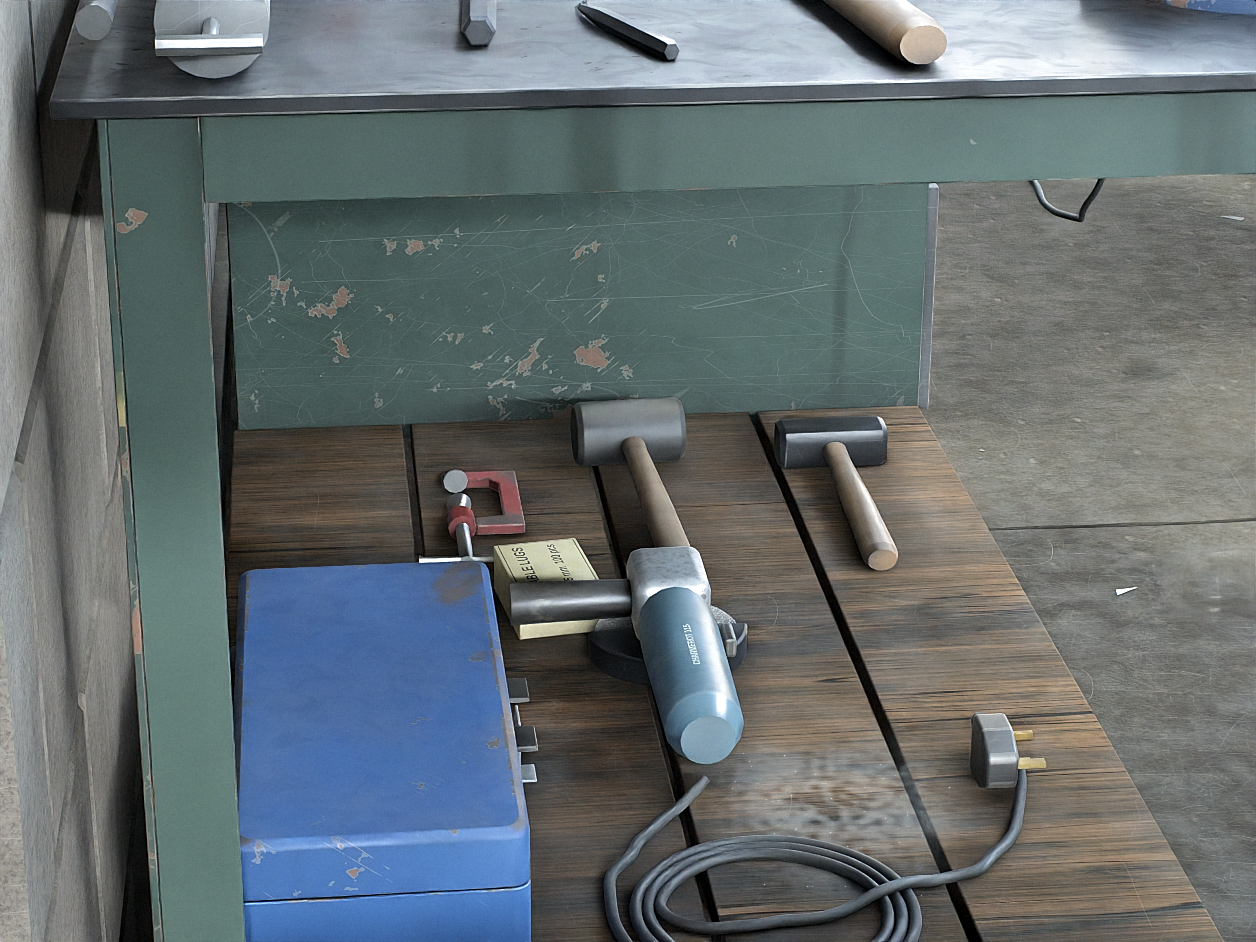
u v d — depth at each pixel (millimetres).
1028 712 2144
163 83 1373
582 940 1842
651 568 2190
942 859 1954
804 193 2664
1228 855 2384
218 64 1371
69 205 1659
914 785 2041
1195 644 2761
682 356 2714
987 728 2017
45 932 1397
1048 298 3724
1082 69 1408
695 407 2736
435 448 2633
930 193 2686
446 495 2529
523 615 2188
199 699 1496
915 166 1427
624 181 1412
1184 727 2599
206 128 1378
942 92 1392
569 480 2563
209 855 1533
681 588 2164
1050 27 1490
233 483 2552
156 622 1476
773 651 2239
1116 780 2046
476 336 2683
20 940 1301
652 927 1844
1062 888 1906
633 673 2182
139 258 1399
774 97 1383
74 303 1669
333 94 1358
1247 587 2885
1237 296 3735
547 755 2077
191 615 1476
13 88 1370
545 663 2217
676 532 2387
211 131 1378
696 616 2118
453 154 1397
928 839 1998
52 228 1554
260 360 2667
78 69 1397
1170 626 2798
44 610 1426
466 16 1453
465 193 1405
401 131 1389
